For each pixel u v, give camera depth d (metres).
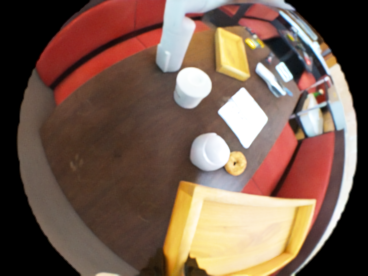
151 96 0.430
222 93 0.513
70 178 0.310
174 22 0.252
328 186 0.425
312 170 0.619
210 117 0.476
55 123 0.316
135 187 0.368
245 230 0.155
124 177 0.364
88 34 0.433
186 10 0.214
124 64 0.423
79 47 0.464
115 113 0.388
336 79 1.045
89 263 0.159
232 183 0.456
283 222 0.184
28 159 0.159
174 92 0.441
